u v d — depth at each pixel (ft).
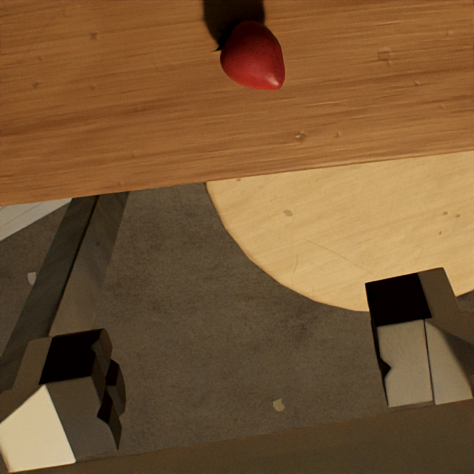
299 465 0.355
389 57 1.142
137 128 1.172
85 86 1.149
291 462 0.357
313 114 1.169
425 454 0.345
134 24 1.121
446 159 2.233
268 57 1.061
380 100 1.163
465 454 0.341
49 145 1.179
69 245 2.346
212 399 4.200
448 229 2.303
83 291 2.160
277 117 1.169
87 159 1.187
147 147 1.182
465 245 2.319
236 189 2.248
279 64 1.068
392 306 0.491
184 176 1.198
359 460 0.350
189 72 1.145
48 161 1.187
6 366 1.807
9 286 3.961
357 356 4.126
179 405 4.210
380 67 1.146
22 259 3.912
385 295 0.502
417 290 0.499
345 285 2.355
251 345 4.094
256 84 1.079
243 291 3.989
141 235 3.879
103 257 2.423
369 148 1.188
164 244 3.897
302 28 1.126
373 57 1.141
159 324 4.045
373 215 2.286
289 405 4.221
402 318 0.479
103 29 1.122
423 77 1.152
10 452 0.474
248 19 1.121
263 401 4.209
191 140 1.179
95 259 2.355
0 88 1.148
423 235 2.308
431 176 2.250
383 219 2.291
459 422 0.357
